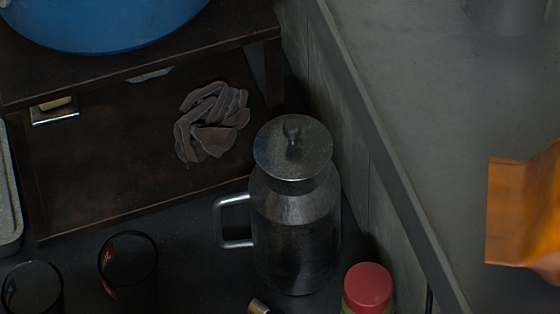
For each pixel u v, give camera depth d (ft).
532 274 1.678
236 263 4.182
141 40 3.903
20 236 4.187
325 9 1.979
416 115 1.885
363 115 1.859
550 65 1.942
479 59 1.959
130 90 4.700
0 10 4.015
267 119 4.564
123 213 4.299
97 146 4.515
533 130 1.853
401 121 1.878
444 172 1.806
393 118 1.883
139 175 4.412
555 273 1.582
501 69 1.942
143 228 4.302
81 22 3.820
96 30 3.840
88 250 4.250
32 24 3.896
